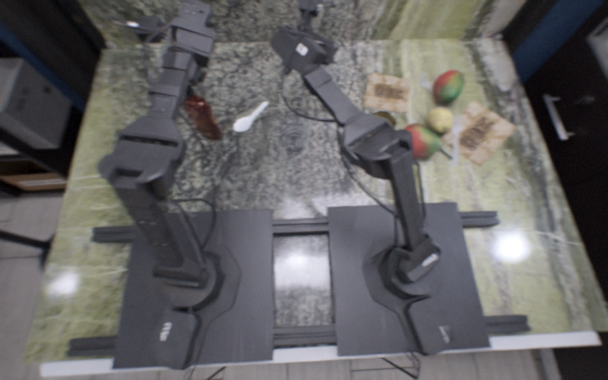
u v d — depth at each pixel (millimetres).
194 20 537
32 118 1120
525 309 812
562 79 1162
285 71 625
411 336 731
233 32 1094
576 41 1099
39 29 1104
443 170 959
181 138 468
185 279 643
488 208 915
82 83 1335
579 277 845
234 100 1040
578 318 806
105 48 1112
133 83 1057
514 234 887
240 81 1070
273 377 1354
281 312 796
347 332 740
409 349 729
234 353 718
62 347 756
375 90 1053
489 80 1096
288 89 1062
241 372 1358
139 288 767
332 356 764
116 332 771
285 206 904
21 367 1348
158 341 676
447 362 1390
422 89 1074
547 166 972
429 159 972
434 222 847
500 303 816
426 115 1034
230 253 796
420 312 709
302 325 786
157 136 467
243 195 914
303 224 850
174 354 667
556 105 1193
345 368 1373
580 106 1094
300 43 584
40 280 1483
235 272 777
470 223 854
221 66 1093
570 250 873
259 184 928
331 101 574
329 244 819
